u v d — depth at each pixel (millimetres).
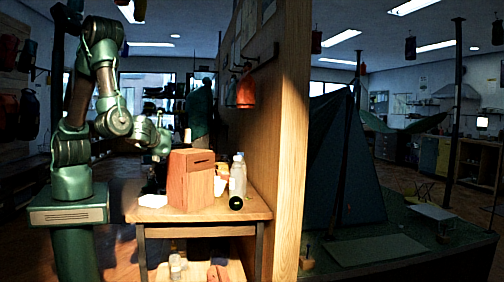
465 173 4600
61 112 1032
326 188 1589
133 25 4181
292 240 1092
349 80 8152
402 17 3318
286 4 976
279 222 1070
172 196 1120
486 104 4406
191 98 2044
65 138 861
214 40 5277
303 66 1017
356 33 4336
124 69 6785
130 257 1978
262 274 1281
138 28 4364
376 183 1661
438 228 1619
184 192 1071
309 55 1017
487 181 4141
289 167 1051
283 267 1099
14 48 2466
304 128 1046
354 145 1595
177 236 1106
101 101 682
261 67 1359
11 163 2767
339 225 1638
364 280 1203
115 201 3188
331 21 3820
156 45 5711
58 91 1009
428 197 3773
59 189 871
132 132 744
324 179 1577
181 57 7066
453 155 3211
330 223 1500
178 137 7296
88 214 886
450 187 3264
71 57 4479
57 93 1006
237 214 1082
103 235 2286
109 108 683
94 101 5424
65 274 891
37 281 1485
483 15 2752
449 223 1689
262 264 1285
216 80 4404
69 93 4494
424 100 5665
